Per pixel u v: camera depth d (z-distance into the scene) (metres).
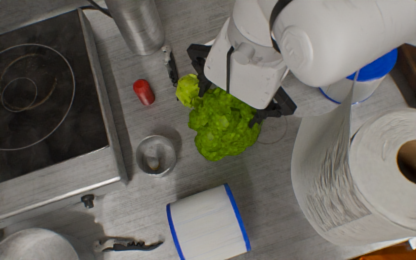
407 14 0.308
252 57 0.418
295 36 0.302
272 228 0.638
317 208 0.553
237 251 0.564
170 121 0.721
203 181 0.677
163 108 0.731
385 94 0.693
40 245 0.667
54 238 0.668
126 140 0.718
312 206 0.575
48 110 0.682
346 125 0.427
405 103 0.683
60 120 0.673
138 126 0.725
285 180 0.662
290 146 0.680
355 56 0.295
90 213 0.680
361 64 0.310
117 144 0.681
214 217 0.550
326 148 0.507
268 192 0.658
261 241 0.634
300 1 0.298
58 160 0.648
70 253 0.657
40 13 0.809
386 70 0.599
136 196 0.681
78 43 0.721
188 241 0.546
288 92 0.714
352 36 0.287
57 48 0.723
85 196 0.643
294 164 0.653
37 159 0.653
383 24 0.298
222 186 0.590
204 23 0.783
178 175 0.685
